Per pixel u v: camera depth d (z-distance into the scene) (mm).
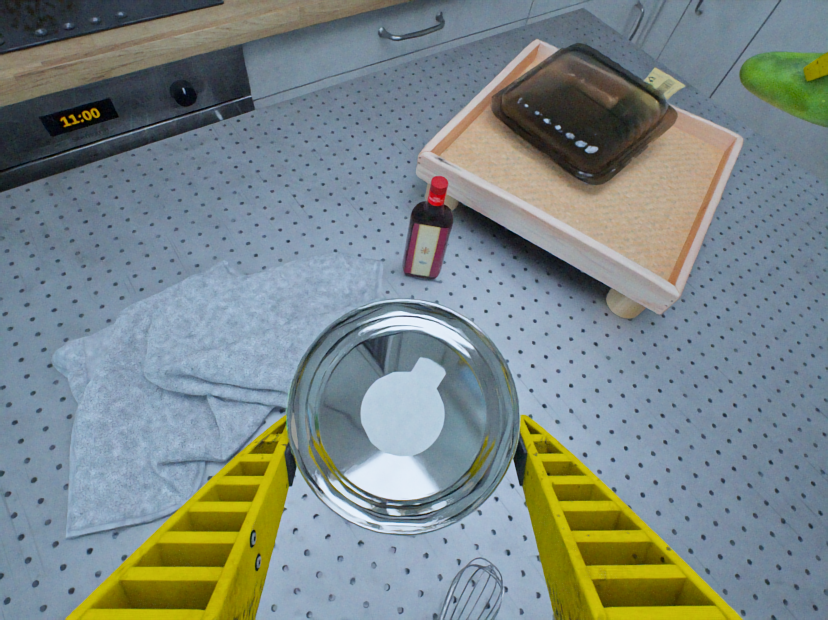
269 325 570
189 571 105
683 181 744
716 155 788
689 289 729
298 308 590
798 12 1302
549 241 644
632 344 666
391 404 153
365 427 153
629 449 587
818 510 575
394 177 778
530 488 145
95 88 759
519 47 1019
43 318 585
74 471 489
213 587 105
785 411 640
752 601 514
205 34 781
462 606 481
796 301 743
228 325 566
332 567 486
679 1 1534
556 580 120
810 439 622
